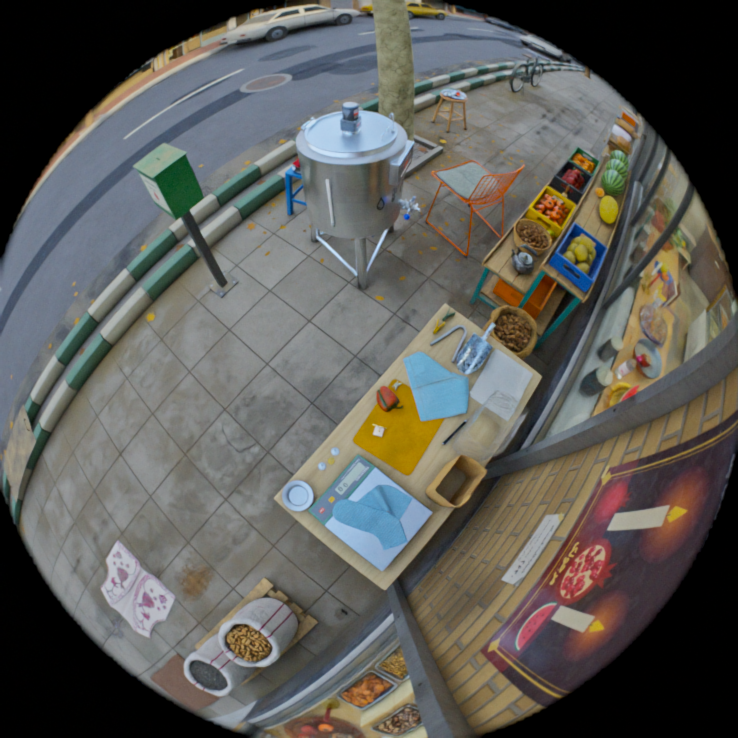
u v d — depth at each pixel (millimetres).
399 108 2460
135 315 2372
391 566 1127
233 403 2174
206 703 1334
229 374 2244
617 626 269
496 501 1331
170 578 1753
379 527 1117
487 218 2732
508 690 346
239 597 1739
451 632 738
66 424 2102
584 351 1704
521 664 395
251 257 2586
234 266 2559
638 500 469
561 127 3574
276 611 1516
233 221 2645
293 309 2409
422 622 958
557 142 3360
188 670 1119
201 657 1158
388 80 2201
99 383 2226
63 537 1759
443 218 2718
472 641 614
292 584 1783
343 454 1274
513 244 2053
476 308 2406
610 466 665
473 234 2658
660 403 536
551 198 2110
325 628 1682
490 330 1392
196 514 1919
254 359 2280
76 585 1608
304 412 2154
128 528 1855
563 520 711
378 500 1122
